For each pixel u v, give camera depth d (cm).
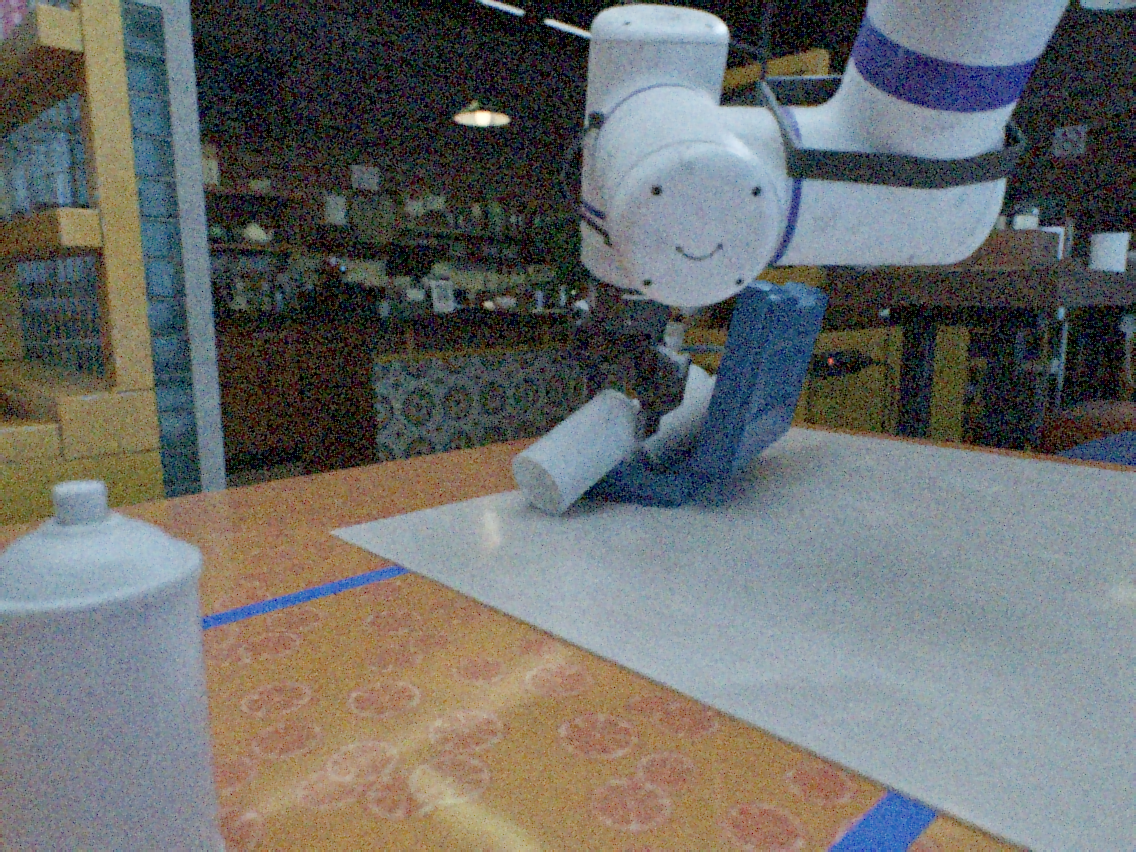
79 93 86.2
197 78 463.5
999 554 63.0
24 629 23.0
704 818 32.0
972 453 102.4
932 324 153.4
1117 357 286.1
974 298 135.1
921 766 34.9
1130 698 40.7
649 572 59.2
